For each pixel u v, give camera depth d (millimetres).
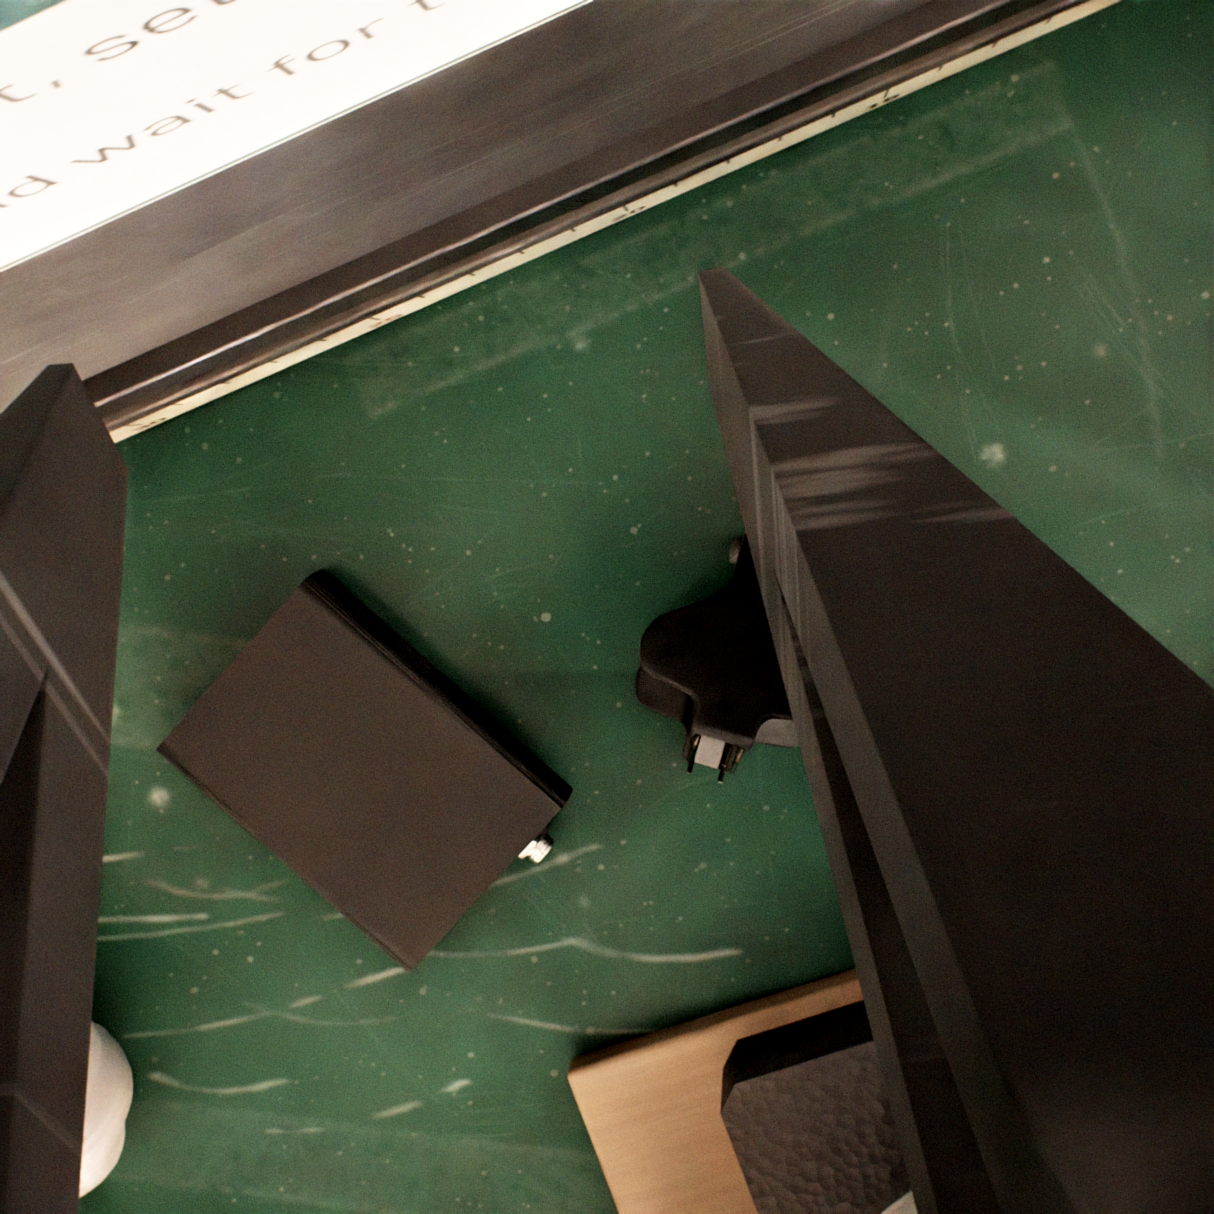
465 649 352
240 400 351
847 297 338
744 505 106
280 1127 366
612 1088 349
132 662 358
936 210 334
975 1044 66
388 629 349
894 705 76
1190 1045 62
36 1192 95
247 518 353
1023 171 332
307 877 346
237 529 353
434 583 351
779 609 99
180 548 355
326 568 353
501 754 340
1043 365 335
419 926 345
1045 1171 58
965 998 66
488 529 349
